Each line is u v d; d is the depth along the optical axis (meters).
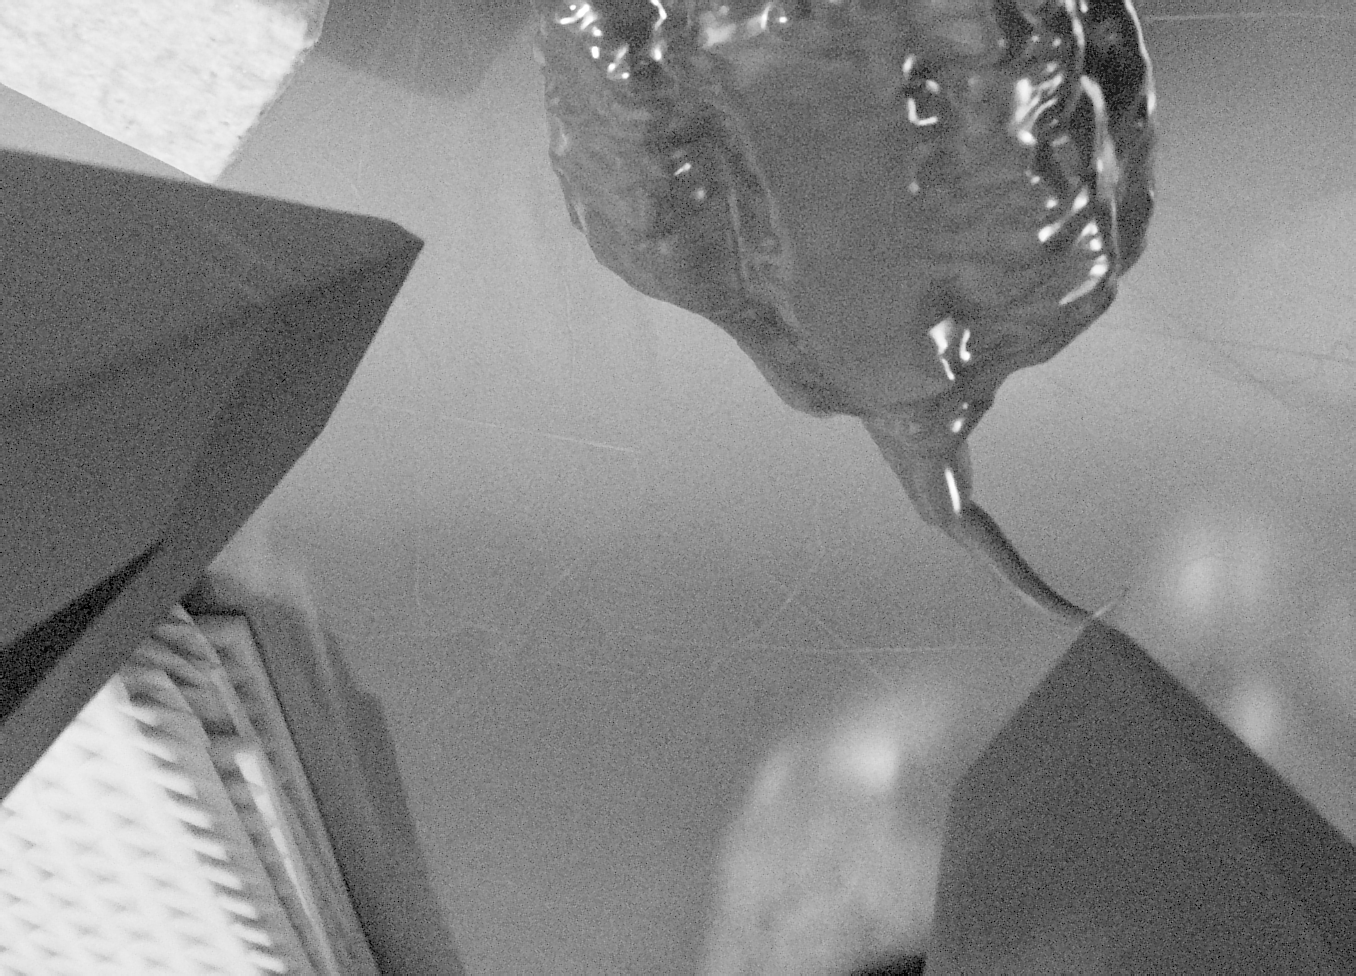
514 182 0.158
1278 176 0.141
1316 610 0.170
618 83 0.113
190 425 0.060
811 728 0.197
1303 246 0.145
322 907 0.230
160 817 0.203
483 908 0.234
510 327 0.169
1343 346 0.150
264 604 0.203
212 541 0.076
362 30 0.152
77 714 0.072
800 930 0.223
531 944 0.238
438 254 0.165
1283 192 0.142
